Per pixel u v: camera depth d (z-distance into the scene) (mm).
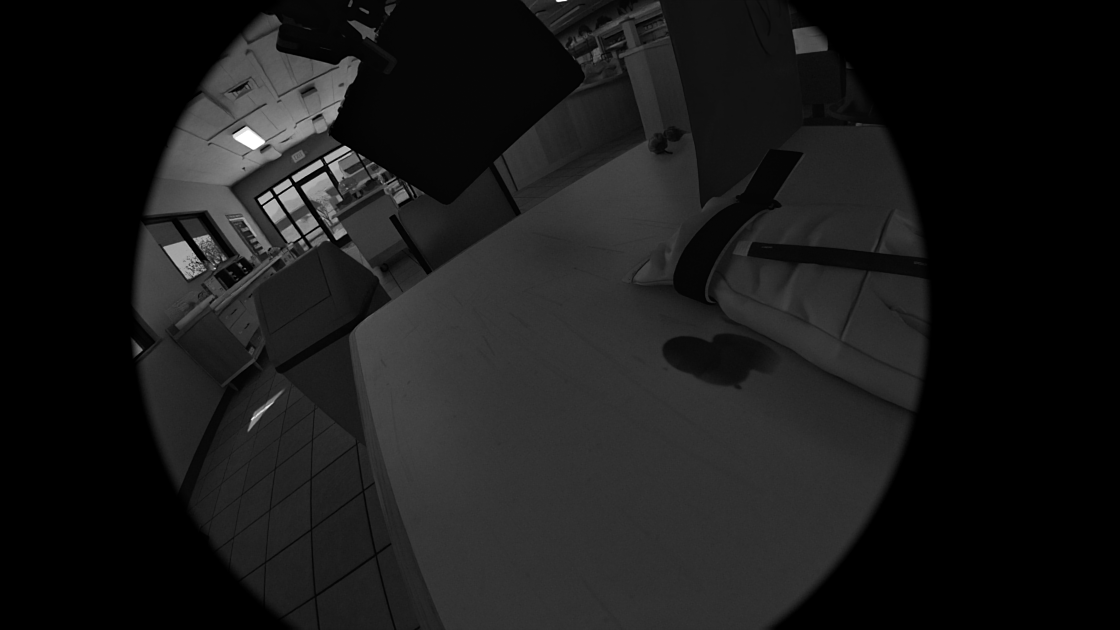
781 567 78
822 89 907
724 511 103
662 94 2733
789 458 106
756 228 168
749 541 91
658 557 101
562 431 167
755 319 150
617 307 233
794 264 138
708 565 91
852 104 345
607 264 287
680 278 188
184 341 2266
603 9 6695
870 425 96
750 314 152
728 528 98
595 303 248
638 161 528
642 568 100
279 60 2731
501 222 924
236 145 4142
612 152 4046
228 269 3390
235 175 5478
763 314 144
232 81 2456
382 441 214
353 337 399
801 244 139
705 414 140
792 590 71
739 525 97
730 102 257
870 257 104
